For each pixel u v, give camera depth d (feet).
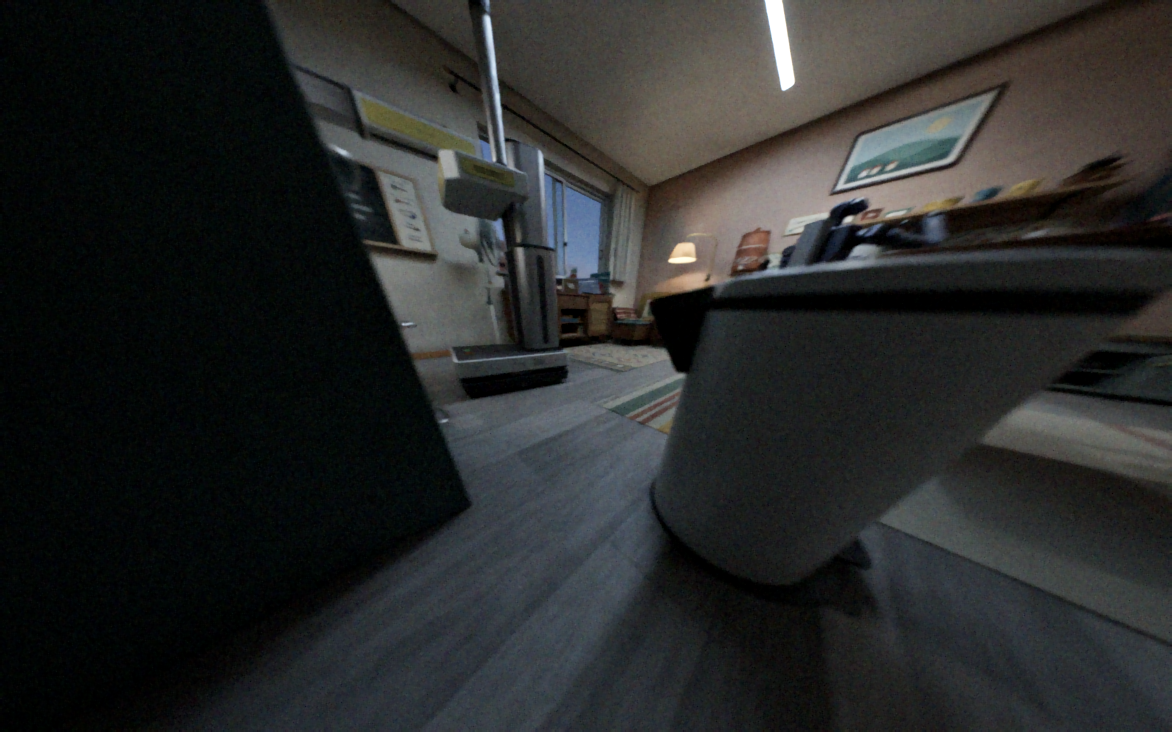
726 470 0.967
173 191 0.549
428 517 1.396
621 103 5.455
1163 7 3.373
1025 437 2.645
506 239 3.520
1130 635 1.010
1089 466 2.147
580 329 8.097
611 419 2.906
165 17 0.479
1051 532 1.477
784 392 0.724
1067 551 1.359
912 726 0.775
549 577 1.185
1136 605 1.108
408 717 0.774
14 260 0.471
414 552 1.293
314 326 0.785
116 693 0.799
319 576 1.103
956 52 4.267
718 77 4.806
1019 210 4.525
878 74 4.684
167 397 0.648
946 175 4.916
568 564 1.247
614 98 5.330
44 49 0.426
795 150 6.252
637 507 1.616
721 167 7.448
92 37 0.446
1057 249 1.495
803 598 1.102
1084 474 2.035
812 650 0.946
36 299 0.497
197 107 0.532
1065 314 0.448
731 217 7.699
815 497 0.804
